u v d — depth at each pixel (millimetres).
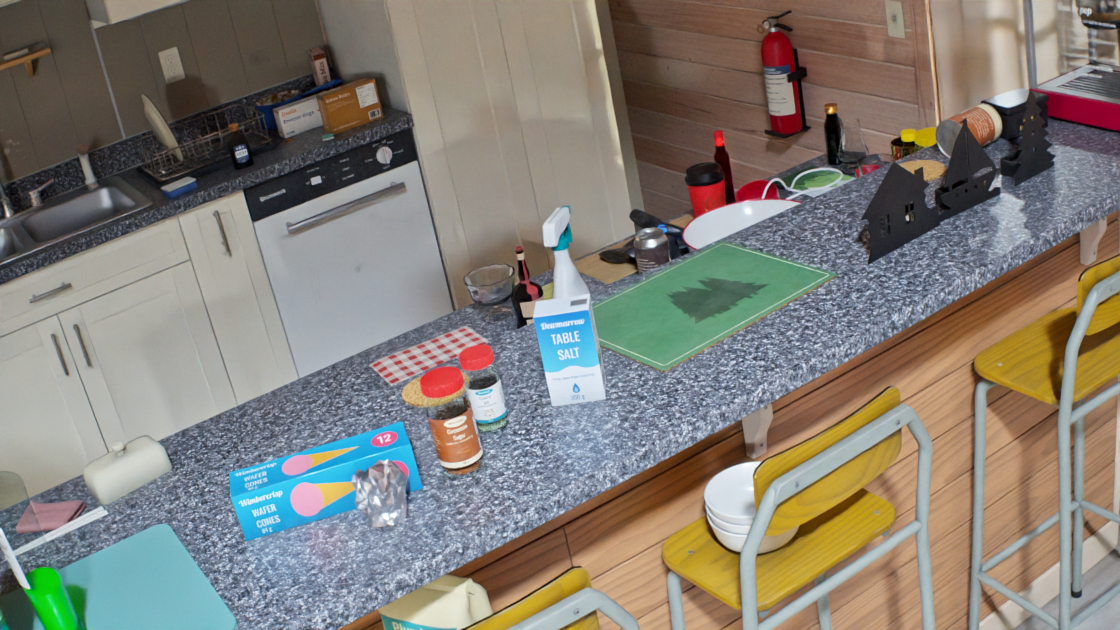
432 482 1605
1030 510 2633
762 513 1692
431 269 4306
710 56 4592
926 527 1950
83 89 4051
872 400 1783
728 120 4654
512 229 4420
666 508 2030
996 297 2357
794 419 2136
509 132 4297
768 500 1687
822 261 1984
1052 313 2421
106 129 4134
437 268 4318
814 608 2311
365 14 4095
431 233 4268
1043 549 2711
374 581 1431
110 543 1607
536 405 1737
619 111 5190
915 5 3612
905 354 2250
